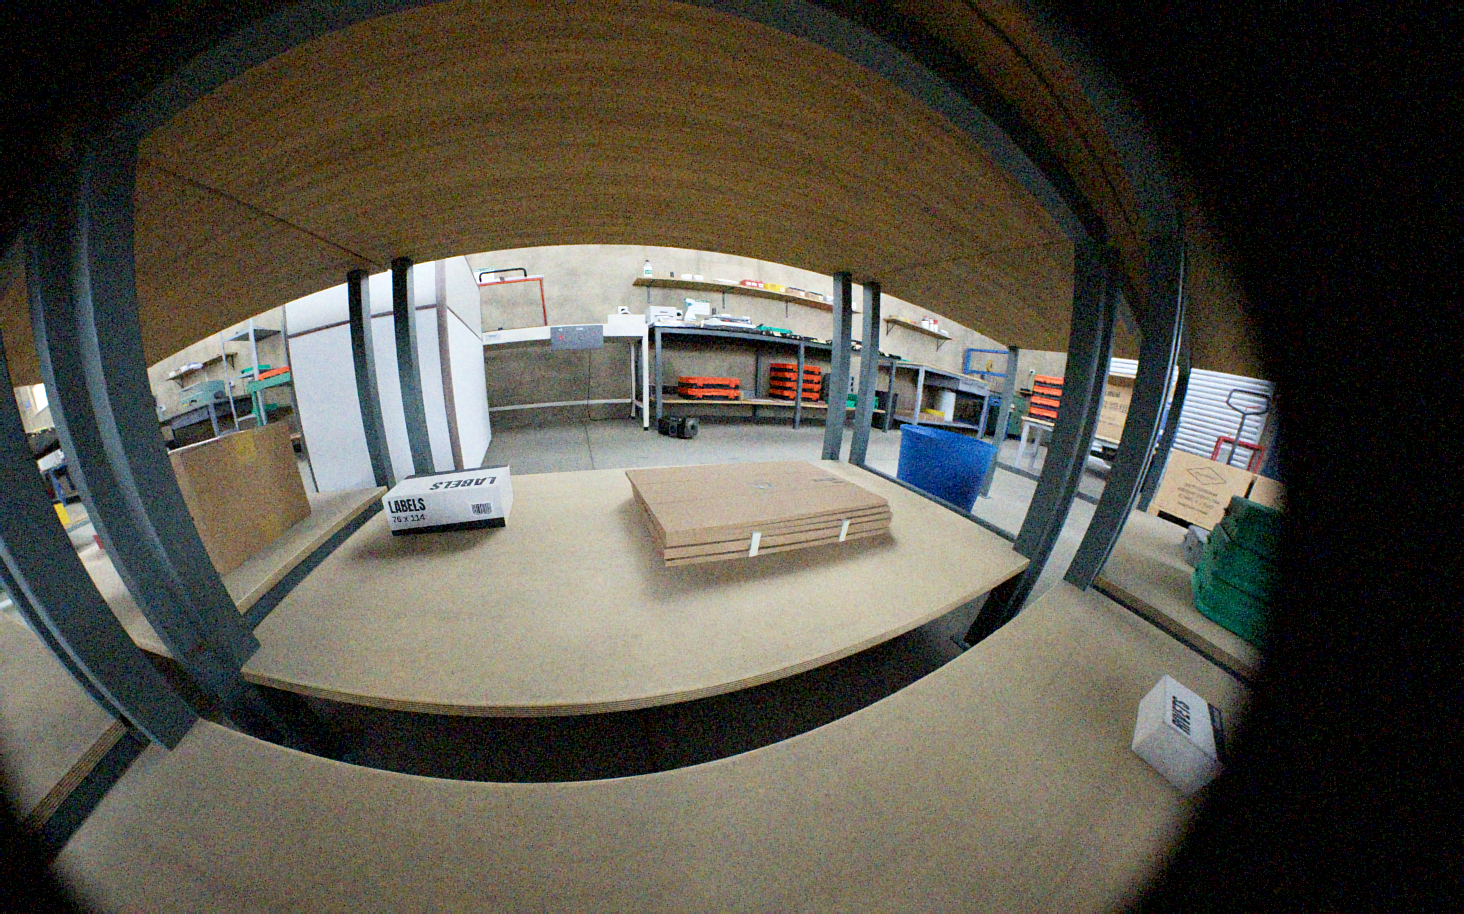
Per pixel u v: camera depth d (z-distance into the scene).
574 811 0.139
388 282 0.793
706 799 0.141
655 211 0.466
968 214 0.228
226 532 0.327
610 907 0.087
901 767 0.126
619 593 0.344
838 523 0.405
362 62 0.092
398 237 0.438
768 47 0.108
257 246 0.280
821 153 0.233
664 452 1.765
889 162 0.205
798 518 0.397
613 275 2.565
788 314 2.819
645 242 0.623
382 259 0.512
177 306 0.301
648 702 0.224
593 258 2.485
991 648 0.182
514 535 0.472
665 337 2.763
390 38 0.081
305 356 0.781
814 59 0.107
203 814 0.068
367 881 0.079
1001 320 0.566
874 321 0.688
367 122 0.159
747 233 0.525
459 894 0.086
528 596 0.340
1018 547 0.305
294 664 0.210
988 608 0.353
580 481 0.690
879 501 0.420
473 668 0.243
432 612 0.308
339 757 0.277
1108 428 0.763
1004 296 0.416
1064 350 0.539
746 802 0.135
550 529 0.488
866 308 0.694
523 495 0.624
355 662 0.230
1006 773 0.087
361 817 0.112
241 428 2.496
